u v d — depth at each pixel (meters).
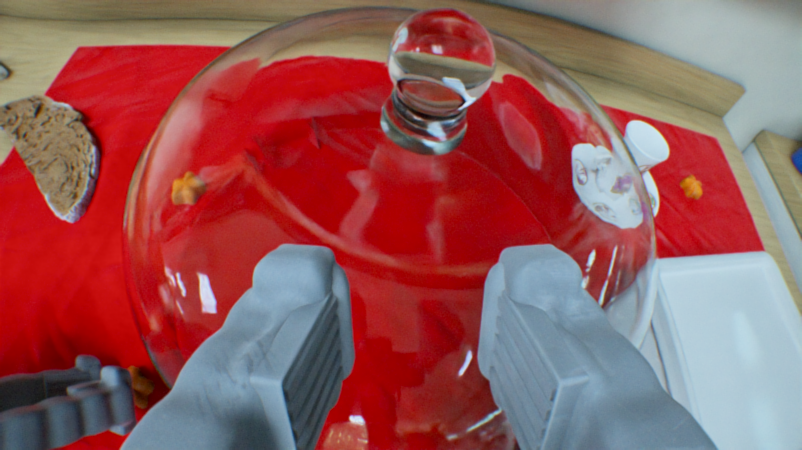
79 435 0.171
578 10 0.451
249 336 0.080
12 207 0.293
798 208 0.500
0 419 0.143
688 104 0.534
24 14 0.414
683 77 0.495
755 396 0.227
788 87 0.496
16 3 0.403
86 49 0.403
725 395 0.224
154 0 0.421
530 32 0.468
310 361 0.080
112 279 0.283
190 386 0.066
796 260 0.500
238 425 0.062
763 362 0.241
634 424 0.057
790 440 0.214
